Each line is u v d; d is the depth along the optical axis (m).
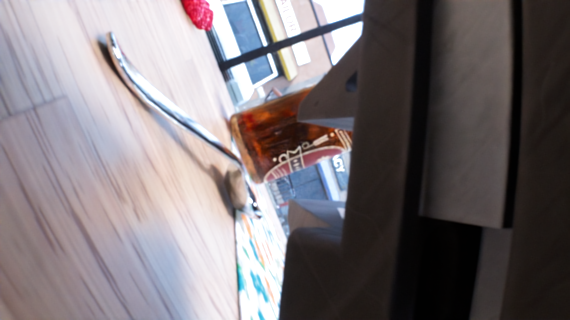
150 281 0.065
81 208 0.052
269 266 0.240
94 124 0.066
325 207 0.079
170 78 0.156
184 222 0.100
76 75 0.066
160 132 0.110
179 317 0.071
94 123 0.067
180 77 0.183
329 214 0.066
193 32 0.350
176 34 0.225
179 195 0.106
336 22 2.709
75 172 0.054
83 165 0.057
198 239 0.107
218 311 0.098
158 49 0.152
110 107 0.077
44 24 0.059
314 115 0.088
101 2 0.095
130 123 0.087
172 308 0.070
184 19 0.308
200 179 0.142
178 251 0.086
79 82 0.066
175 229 0.091
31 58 0.051
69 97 0.060
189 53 0.257
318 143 0.347
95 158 0.062
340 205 0.087
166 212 0.089
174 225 0.091
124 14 0.116
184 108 0.163
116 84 0.086
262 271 0.202
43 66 0.054
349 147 0.361
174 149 0.120
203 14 0.362
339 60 0.083
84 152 0.059
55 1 0.066
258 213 0.204
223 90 0.476
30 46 0.052
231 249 0.149
